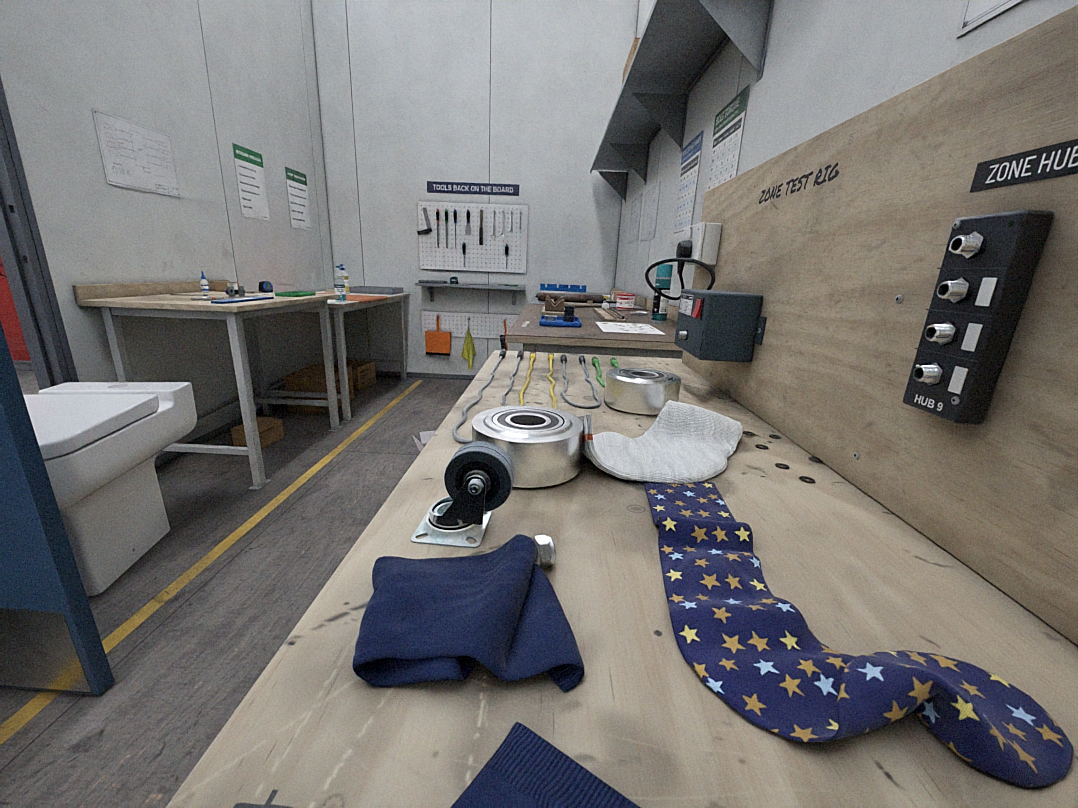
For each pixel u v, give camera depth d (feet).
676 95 6.581
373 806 0.535
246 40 9.177
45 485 3.106
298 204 11.402
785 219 1.951
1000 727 0.639
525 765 0.581
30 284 5.629
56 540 3.193
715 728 0.647
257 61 9.554
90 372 6.373
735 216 2.497
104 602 4.566
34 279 5.609
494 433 1.340
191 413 5.867
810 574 0.998
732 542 1.067
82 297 6.132
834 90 3.044
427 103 12.050
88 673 3.494
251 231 9.686
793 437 1.811
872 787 0.576
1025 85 0.951
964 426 1.066
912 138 1.261
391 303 13.679
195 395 8.355
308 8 11.349
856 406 1.449
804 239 1.795
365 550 1.018
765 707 0.671
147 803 2.892
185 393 5.729
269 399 9.421
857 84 2.807
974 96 1.072
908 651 0.782
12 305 12.563
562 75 11.757
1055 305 0.879
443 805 0.540
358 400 11.703
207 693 3.665
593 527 1.150
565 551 1.047
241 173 9.257
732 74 4.889
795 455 1.679
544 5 11.309
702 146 5.813
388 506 1.208
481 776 0.568
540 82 11.821
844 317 1.528
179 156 7.703
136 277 7.021
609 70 11.689
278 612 4.557
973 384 0.989
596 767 0.589
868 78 2.706
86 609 3.432
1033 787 0.579
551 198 12.659
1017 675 0.751
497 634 0.729
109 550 4.817
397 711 0.653
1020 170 0.956
